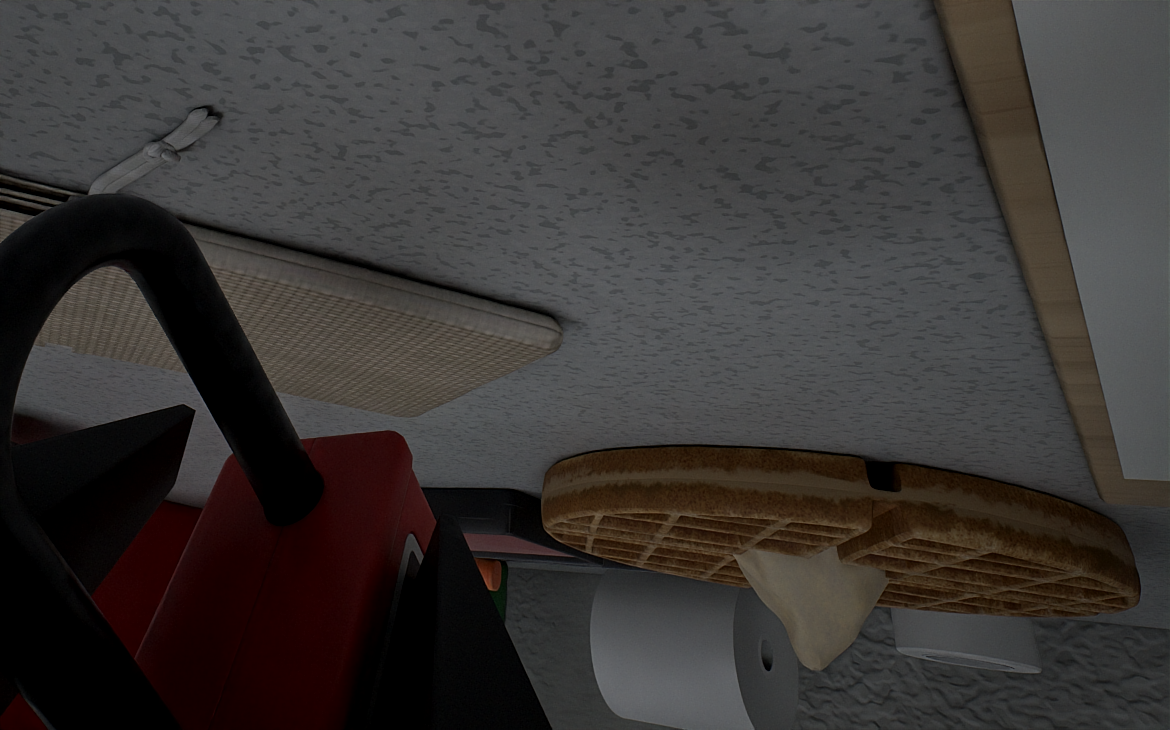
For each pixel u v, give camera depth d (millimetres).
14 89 131
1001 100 99
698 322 178
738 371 200
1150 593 354
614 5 98
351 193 147
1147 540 280
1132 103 95
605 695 478
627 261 157
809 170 122
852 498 240
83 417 342
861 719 477
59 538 74
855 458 246
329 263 171
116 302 186
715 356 194
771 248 145
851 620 289
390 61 113
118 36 115
